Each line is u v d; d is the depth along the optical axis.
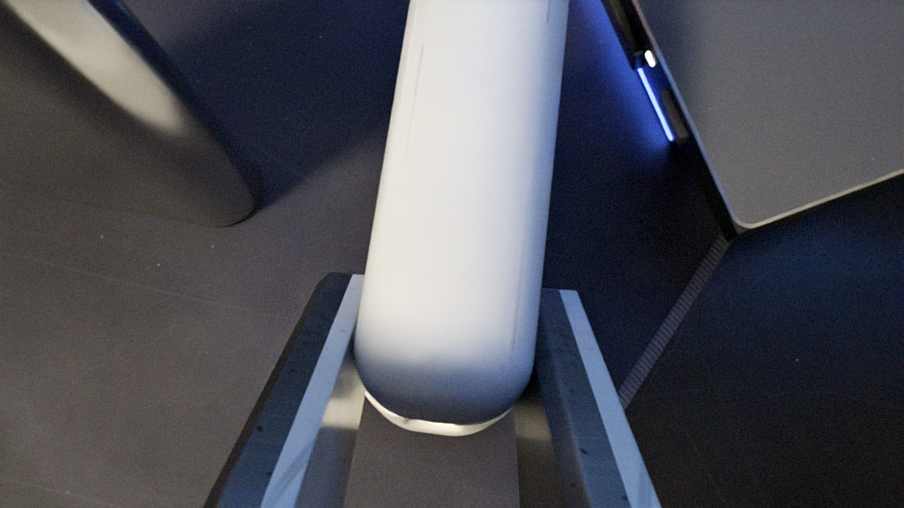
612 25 0.200
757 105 0.162
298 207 0.191
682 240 0.192
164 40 0.203
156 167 0.138
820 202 0.156
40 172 0.159
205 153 0.147
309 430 0.065
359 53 0.204
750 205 0.159
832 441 0.183
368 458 0.175
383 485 0.174
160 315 0.183
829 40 0.159
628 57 0.194
